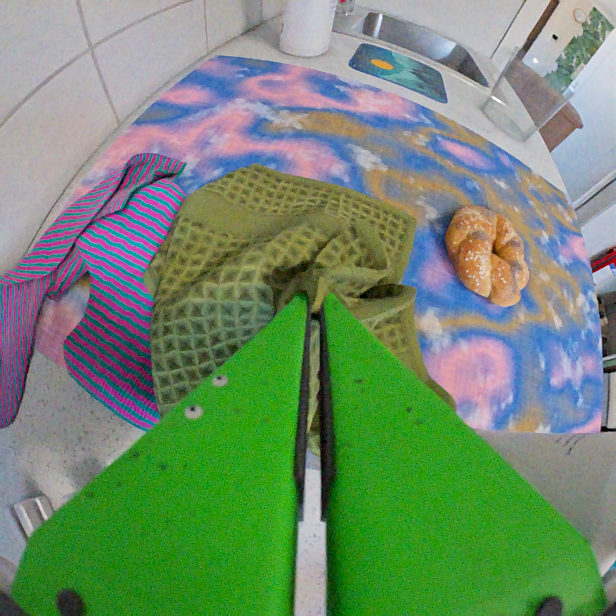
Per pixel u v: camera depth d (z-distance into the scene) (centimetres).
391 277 16.0
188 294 12.2
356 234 14.3
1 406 11.0
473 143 26.9
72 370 12.0
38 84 8.6
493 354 18.0
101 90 15.3
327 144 22.0
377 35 58.4
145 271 16.0
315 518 13.2
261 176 18.8
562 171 111.7
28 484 9.9
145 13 13.0
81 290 15.0
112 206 14.1
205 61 26.1
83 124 15.7
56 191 16.3
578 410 17.7
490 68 48.3
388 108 26.0
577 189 99.5
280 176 19.6
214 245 15.6
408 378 5.4
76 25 7.8
